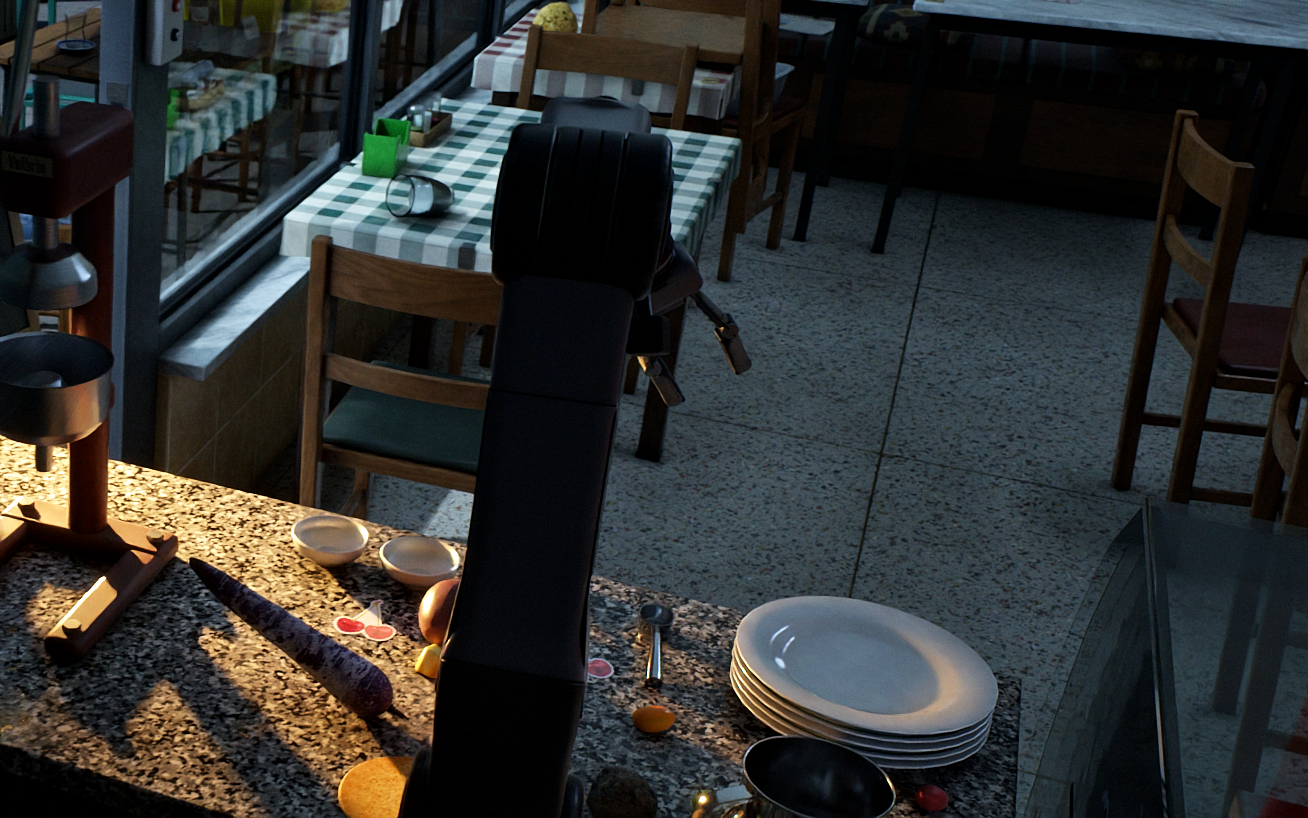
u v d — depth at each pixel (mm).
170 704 1620
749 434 4292
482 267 3255
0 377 1739
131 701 1623
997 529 3888
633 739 1581
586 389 876
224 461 3803
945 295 5112
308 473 3212
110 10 3007
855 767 1382
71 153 1570
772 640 1636
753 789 1343
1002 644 3478
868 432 4309
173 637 1719
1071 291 5149
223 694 1635
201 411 3606
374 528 1916
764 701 1571
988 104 5741
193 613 1759
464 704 930
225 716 1604
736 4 4818
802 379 4582
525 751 929
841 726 1526
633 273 852
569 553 899
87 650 1684
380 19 4230
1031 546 3823
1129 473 4040
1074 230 5614
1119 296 5118
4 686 1642
